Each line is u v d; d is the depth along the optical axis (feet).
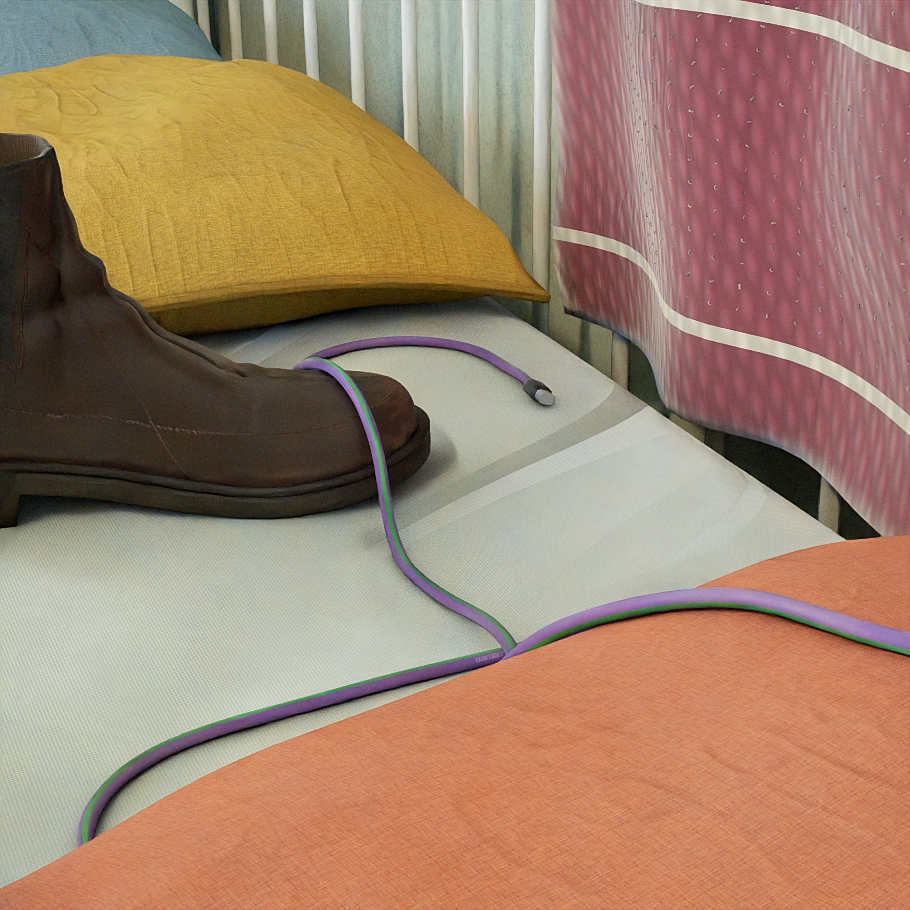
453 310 3.288
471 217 3.232
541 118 3.529
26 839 1.780
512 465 2.627
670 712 1.335
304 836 1.243
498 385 2.930
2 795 1.852
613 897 1.130
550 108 3.529
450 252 3.190
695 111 2.732
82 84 3.486
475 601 2.235
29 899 1.326
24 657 2.117
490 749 1.335
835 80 2.528
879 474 2.573
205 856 1.248
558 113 3.268
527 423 2.777
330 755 1.376
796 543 2.377
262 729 1.964
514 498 2.519
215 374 2.468
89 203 2.949
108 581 2.296
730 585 1.542
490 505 2.498
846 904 1.068
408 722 1.412
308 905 1.170
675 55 2.732
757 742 1.253
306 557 2.354
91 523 2.458
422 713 1.425
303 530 2.430
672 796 1.219
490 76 4.198
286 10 5.506
